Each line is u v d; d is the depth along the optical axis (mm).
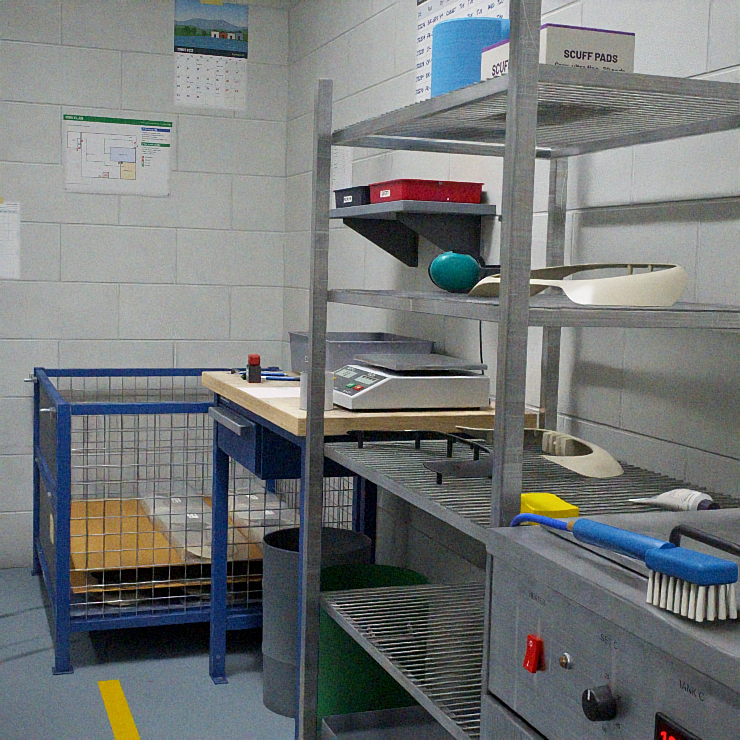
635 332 2224
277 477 2820
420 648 2663
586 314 1469
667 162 2122
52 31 4269
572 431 2456
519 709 1303
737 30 1929
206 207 4529
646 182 2187
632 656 1083
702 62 2021
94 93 4342
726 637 982
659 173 2146
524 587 1291
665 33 2127
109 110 4366
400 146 2274
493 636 1367
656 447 2158
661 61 2139
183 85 4453
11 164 4263
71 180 4339
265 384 2960
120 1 4343
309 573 2276
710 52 1999
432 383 2482
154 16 4391
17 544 4400
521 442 1451
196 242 4529
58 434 3233
